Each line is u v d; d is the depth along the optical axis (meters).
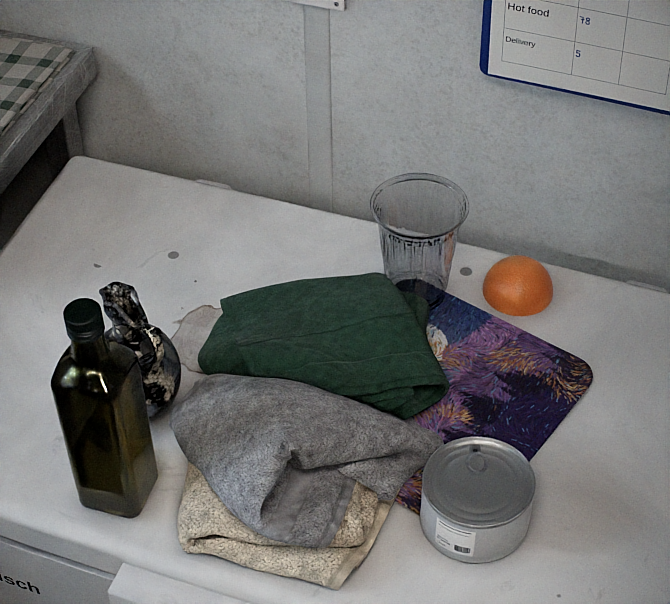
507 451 1.248
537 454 1.317
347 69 1.614
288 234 1.541
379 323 1.343
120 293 1.277
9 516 1.288
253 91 1.690
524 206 1.661
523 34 1.463
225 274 1.499
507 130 1.591
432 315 1.445
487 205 1.681
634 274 1.671
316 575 1.208
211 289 1.484
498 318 1.440
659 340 1.416
